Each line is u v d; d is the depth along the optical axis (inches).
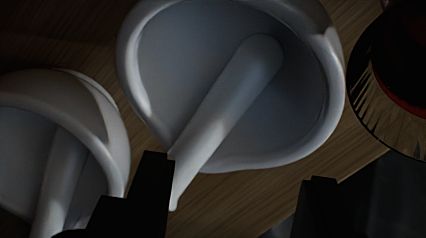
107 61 14.71
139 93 12.29
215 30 12.90
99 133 13.58
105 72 14.94
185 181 12.51
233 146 12.94
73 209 15.90
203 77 13.26
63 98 13.46
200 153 12.40
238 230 17.34
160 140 12.87
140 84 12.31
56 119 13.24
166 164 5.93
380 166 46.77
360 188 43.76
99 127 13.65
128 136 16.11
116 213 5.49
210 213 17.19
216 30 12.90
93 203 15.49
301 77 12.62
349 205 42.31
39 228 15.25
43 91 13.41
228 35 12.97
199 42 13.00
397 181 46.39
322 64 10.73
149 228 4.80
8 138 15.86
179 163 12.39
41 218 15.23
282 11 10.30
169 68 12.91
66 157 15.01
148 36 12.12
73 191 15.37
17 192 15.91
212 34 12.95
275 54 12.20
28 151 16.15
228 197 16.60
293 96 12.78
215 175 16.20
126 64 11.82
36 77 13.76
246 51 12.21
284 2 10.26
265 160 12.48
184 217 17.57
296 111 12.64
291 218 39.02
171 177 5.73
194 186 16.67
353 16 12.40
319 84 12.08
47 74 13.97
